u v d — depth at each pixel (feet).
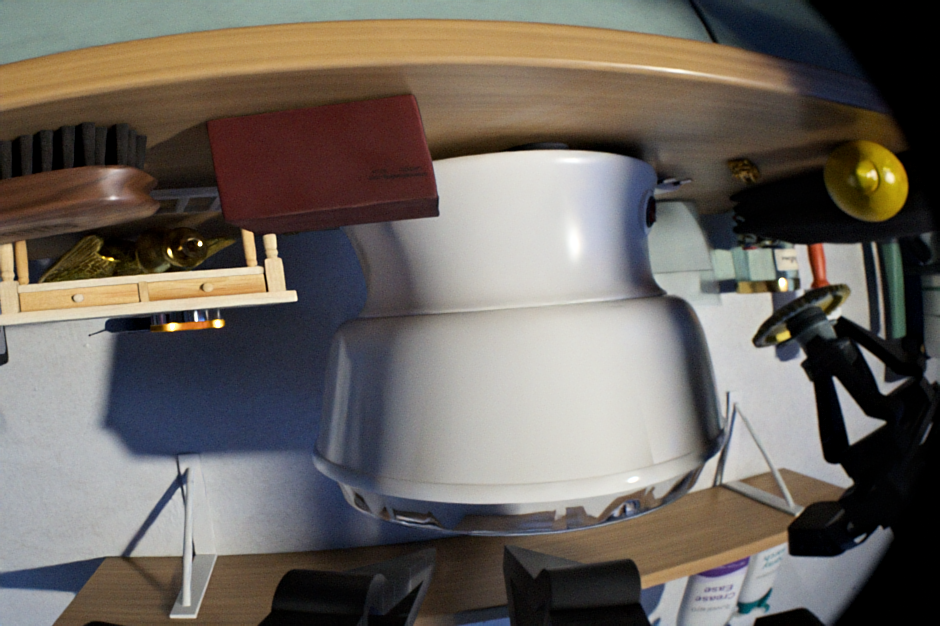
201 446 2.024
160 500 2.042
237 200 0.719
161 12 0.608
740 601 1.559
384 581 0.403
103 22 0.614
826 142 0.706
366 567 0.487
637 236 0.938
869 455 0.544
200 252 1.492
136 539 2.055
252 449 2.010
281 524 2.010
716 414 0.854
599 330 0.818
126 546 2.060
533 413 0.821
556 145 0.882
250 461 2.012
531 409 0.823
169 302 1.026
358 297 1.966
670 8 0.548
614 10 0.558
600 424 0.789
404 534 1.975
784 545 1.516
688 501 1.781
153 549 2.052
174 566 1.936
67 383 2.056
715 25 0.542
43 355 2.060
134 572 1.892
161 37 0.577
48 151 0.698
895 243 1.505
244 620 1.479
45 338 2.058
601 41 0.533
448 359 0.901
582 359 0.811
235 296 1.043
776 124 0.657
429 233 0.988
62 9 0.617
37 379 2.065
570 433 0.798
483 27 0.546
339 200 0.688
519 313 0.875
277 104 0.684
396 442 0.948
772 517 1.401
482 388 0.862
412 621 0.480
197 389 2.019
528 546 1.737
